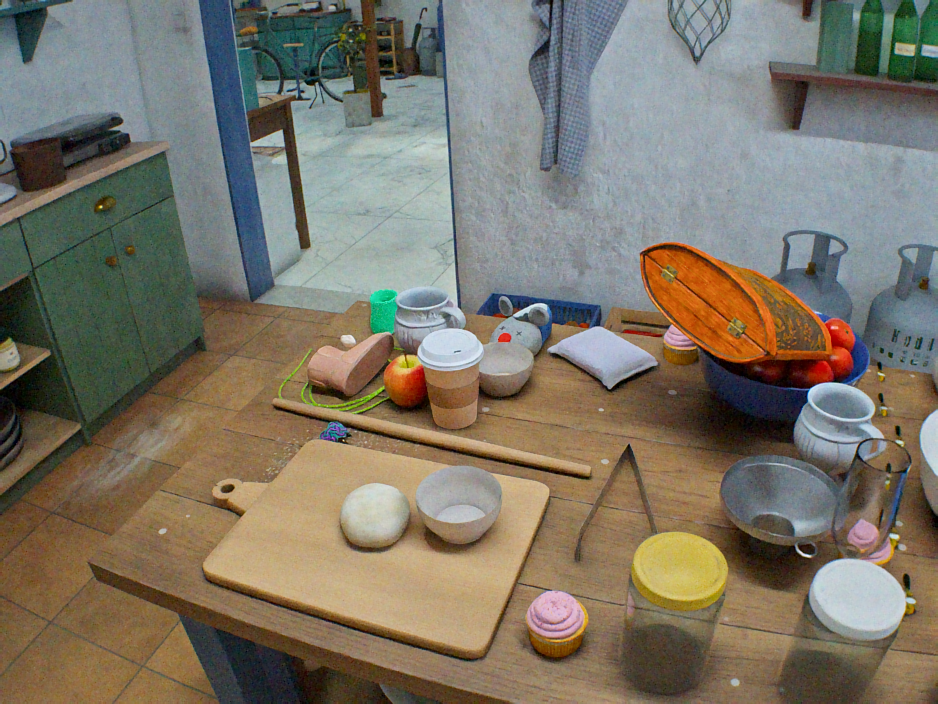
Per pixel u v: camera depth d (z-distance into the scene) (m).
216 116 2.804
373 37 6.268
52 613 1.663
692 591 0.588
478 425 1.046
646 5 2.093
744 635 0.698
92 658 1.547
